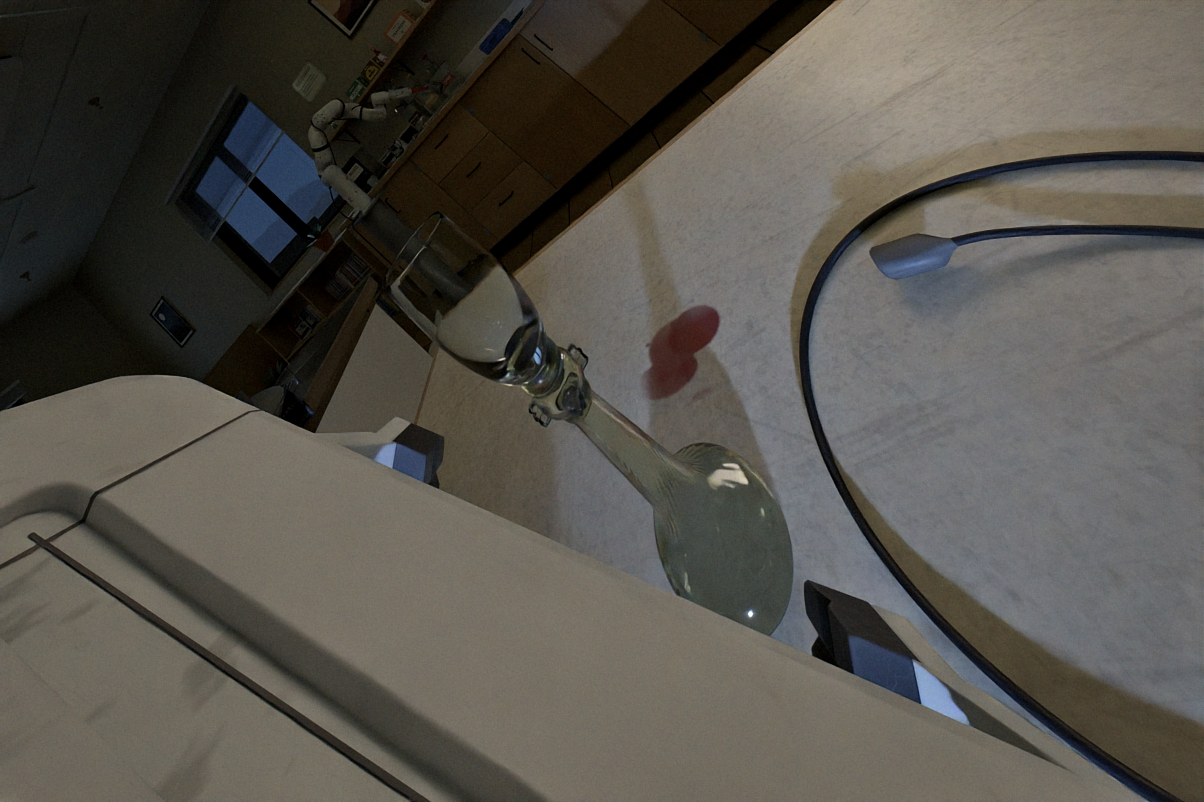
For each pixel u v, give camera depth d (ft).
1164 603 0.313
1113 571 0.336
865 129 0.797
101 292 16.389
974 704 0.195
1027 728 0.187
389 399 3.402
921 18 0.871
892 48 0.879
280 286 13.030
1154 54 0.533
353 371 3.390
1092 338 0.421
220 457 0.214
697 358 0.752
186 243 14.026
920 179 0.656
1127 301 0.420
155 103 12.674
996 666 0.347
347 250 11.725
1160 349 0.386
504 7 8.853
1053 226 0.487
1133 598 0.323
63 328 15.766
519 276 1.551
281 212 12.692
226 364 12.669
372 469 0.230
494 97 7.379
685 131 1.316
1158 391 0.373
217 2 11.284
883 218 0.661
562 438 0.873
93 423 0.221
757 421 0.608
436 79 8.799
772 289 0.728
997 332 0.477
